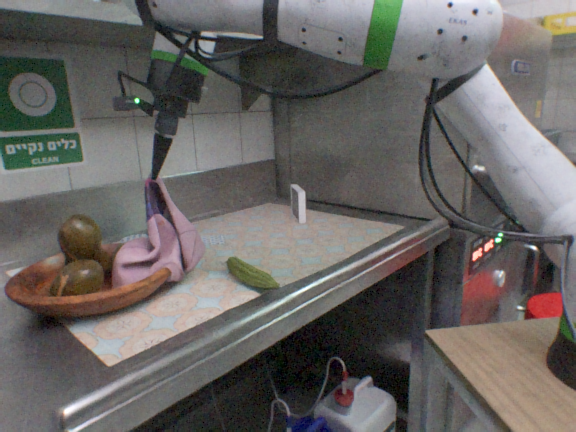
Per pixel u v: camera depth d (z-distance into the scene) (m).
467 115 0.700
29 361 0.586
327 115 1.382
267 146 1.586
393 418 1.311
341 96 1.327
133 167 1.207
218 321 0.677
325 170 1.438
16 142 0.985
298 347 1.738
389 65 0.555
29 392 0.520
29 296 0.657
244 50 0.588
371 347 1.460
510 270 1.543
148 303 0.749
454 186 1.135
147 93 1.204
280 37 0.580
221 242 1.071
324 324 1.600
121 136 1.168
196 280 0.844
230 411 1.656
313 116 1.424
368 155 1.304
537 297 1.582
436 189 0.653
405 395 1.401
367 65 0.573
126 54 1.143
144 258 0.755
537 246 2.769
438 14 0.493
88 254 0.731
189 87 0.727
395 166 1.247
